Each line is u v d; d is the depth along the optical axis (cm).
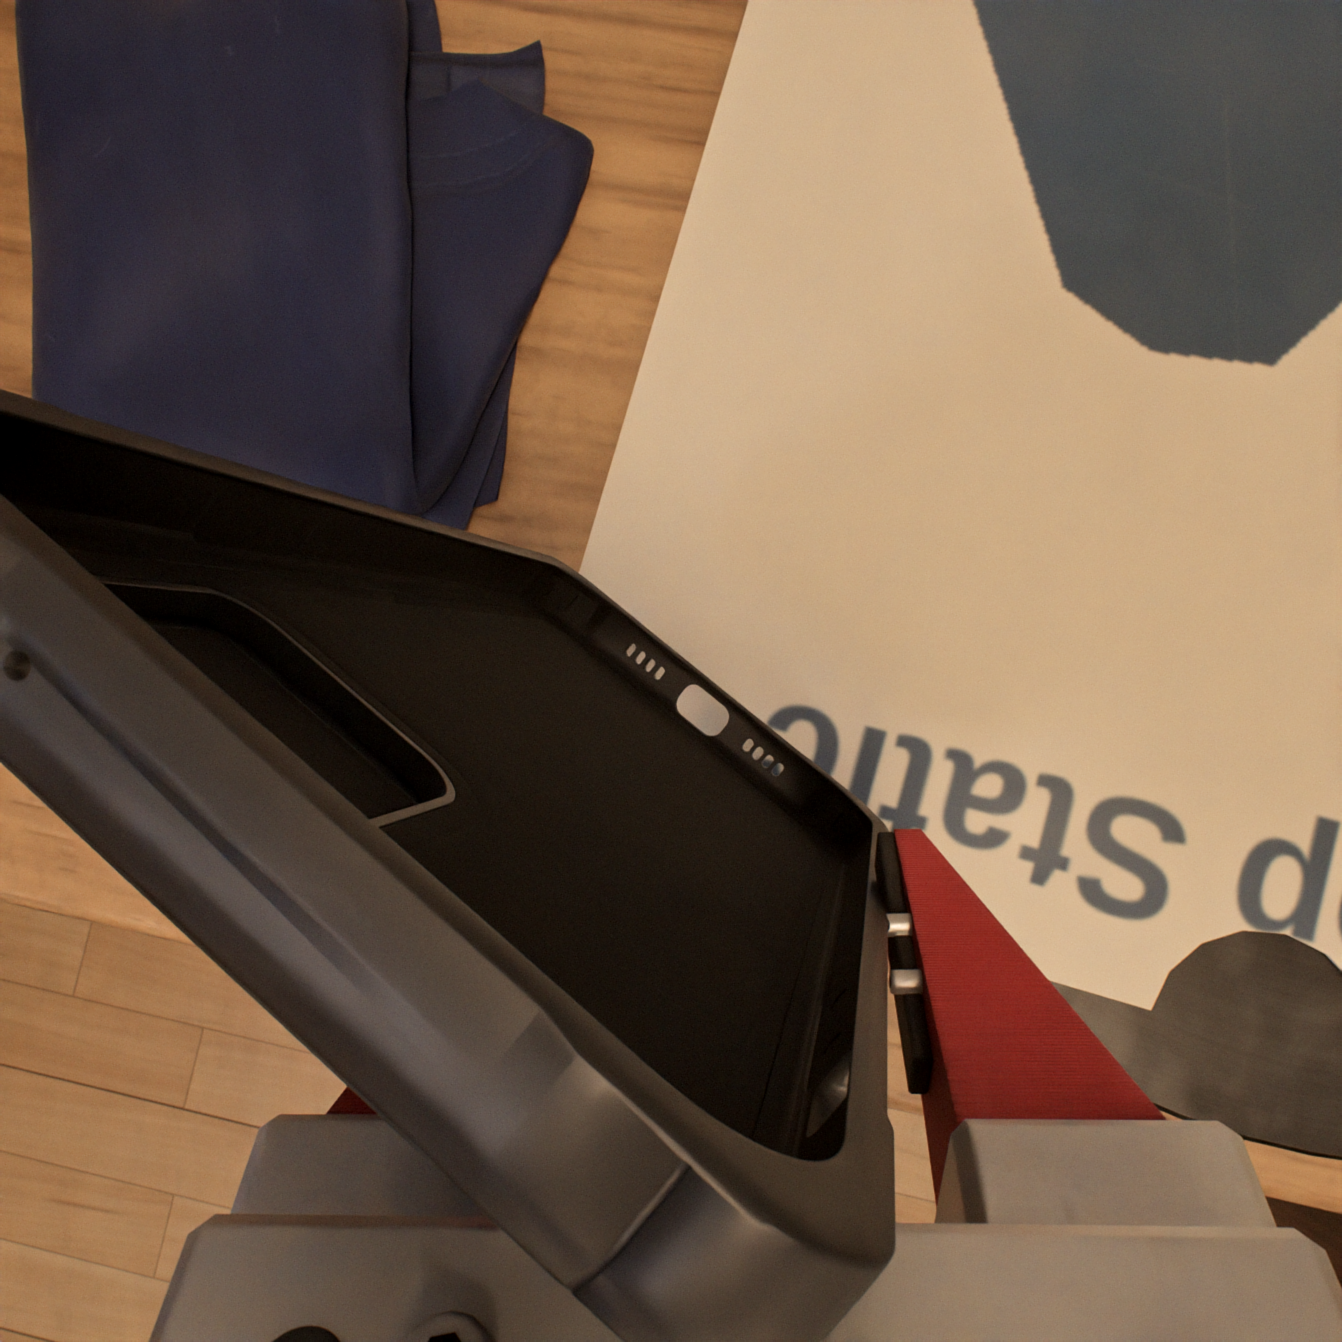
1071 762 23.4
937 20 25.2
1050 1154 9.7
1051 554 23.8
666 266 25.6
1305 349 24.0
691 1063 8.2
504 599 18.8
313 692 10.1
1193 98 24.7
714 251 25.0
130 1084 96.1
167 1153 95.3
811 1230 5.2
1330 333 24.0
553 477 25.3
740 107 25.3
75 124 25.3
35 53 26.0
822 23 25.4
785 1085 9.0
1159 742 23.3
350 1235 7.9
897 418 24.3
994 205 24.7
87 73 25.5
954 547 24.0
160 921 24.7
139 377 23.8
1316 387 23.9
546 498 25.2
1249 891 22.9
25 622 5.8
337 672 10.3
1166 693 23.4
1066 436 24.1
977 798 23.4
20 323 26.4
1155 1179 9.5
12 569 5.8
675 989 9.2
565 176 25.1
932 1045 11.5
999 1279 7.5
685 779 16.3
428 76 25.7
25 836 25.1
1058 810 23.3
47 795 6.0
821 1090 8.7
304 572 12.3
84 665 5.7
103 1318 94.1
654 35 26.2
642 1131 5.2
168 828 5.6
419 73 25.7
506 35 26.4
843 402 24.4
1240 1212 9.2
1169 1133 9.8
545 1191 5.2
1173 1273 7.4
